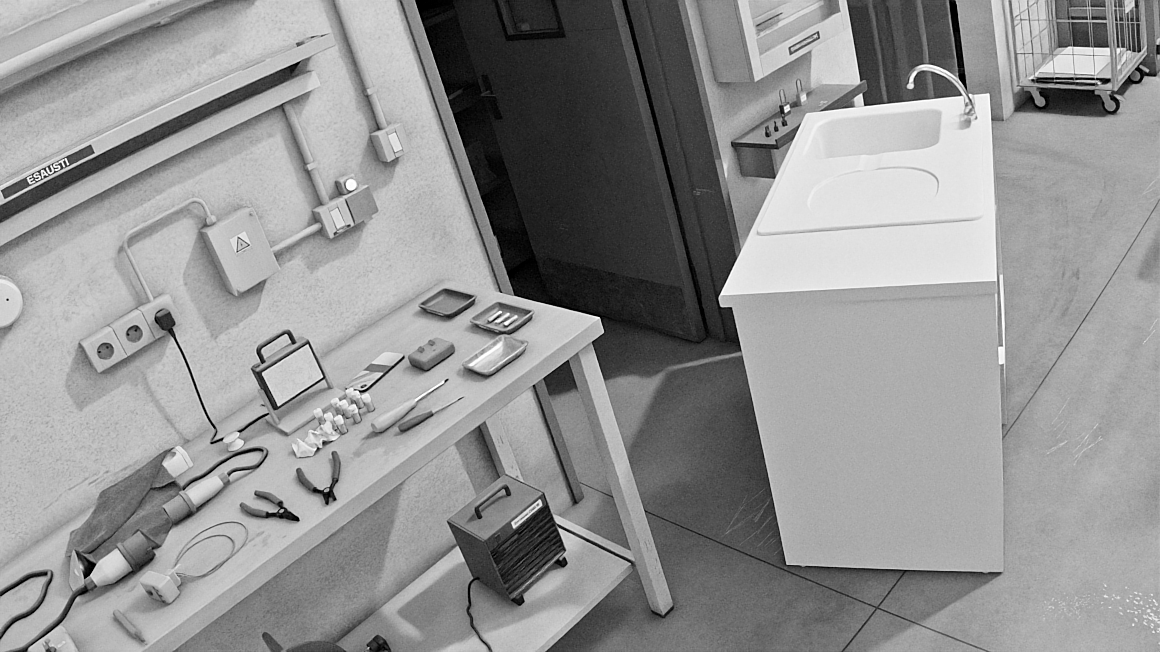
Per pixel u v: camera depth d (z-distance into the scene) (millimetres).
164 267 1909
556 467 2835
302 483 1715
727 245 3250
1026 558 2194
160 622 1456
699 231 3298
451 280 2446
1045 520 2282
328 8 2061
